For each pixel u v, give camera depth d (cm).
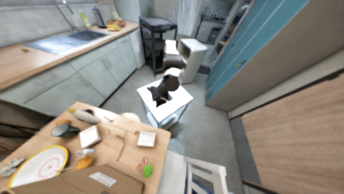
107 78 133.6
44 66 68.7
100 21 127.0
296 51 71.4
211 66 277.7
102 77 124.5
